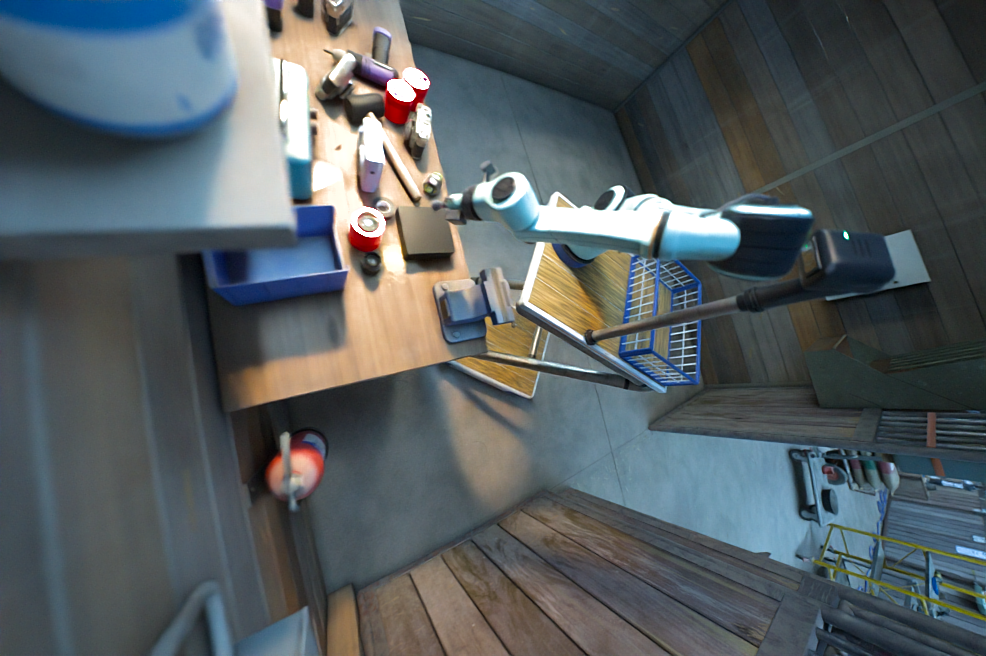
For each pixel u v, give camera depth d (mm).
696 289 2889
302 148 537
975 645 597
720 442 2903
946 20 1448
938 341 1667
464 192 544
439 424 1597
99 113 162
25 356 187
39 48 126
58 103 155
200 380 462
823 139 1945
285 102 504
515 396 1854
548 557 1209
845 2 1731
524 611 970
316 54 754
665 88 2771
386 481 1415
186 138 199
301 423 1302
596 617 879
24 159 157
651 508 2228
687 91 2617
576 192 2594
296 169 550
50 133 164
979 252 1498
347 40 809
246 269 581
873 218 1816
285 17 733
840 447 1408
